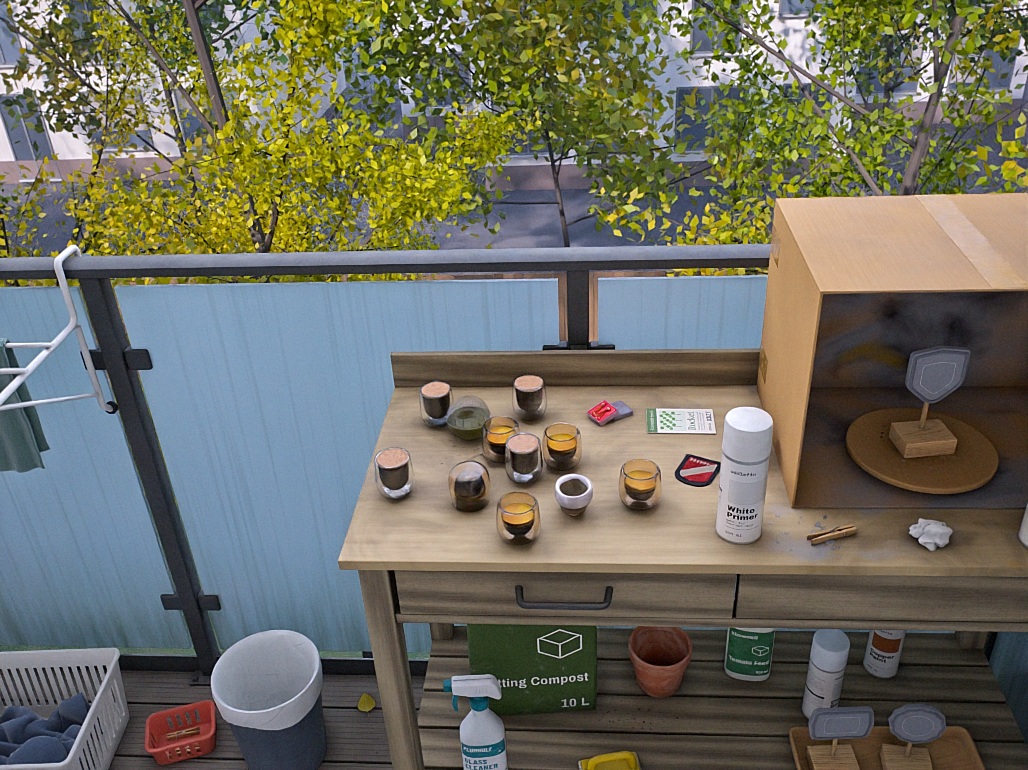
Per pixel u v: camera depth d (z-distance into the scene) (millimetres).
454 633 2053
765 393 1618
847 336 1635
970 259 1289
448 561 1353
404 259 1687
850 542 1345
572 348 1754
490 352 1724
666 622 1420
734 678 1911
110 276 1737
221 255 1737
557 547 1366
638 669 1853
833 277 1263
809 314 1291
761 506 1329
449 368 1740
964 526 1362
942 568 1296
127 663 2321
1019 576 1295
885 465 1453
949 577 1337
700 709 1851
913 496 1419
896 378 1671
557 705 1848
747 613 1399
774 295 1534
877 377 1673
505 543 1379
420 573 1399
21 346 1683
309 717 1966
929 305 1594
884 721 1806
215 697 1905
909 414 1567
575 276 1680
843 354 1653
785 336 1450
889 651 1854
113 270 1730
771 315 1560
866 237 1370
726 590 1376
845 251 1332
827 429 1579
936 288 1221
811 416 1614
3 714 2127
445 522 1427
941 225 1393
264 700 2109
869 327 1623
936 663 1920
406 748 1605
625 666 1952
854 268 1283
